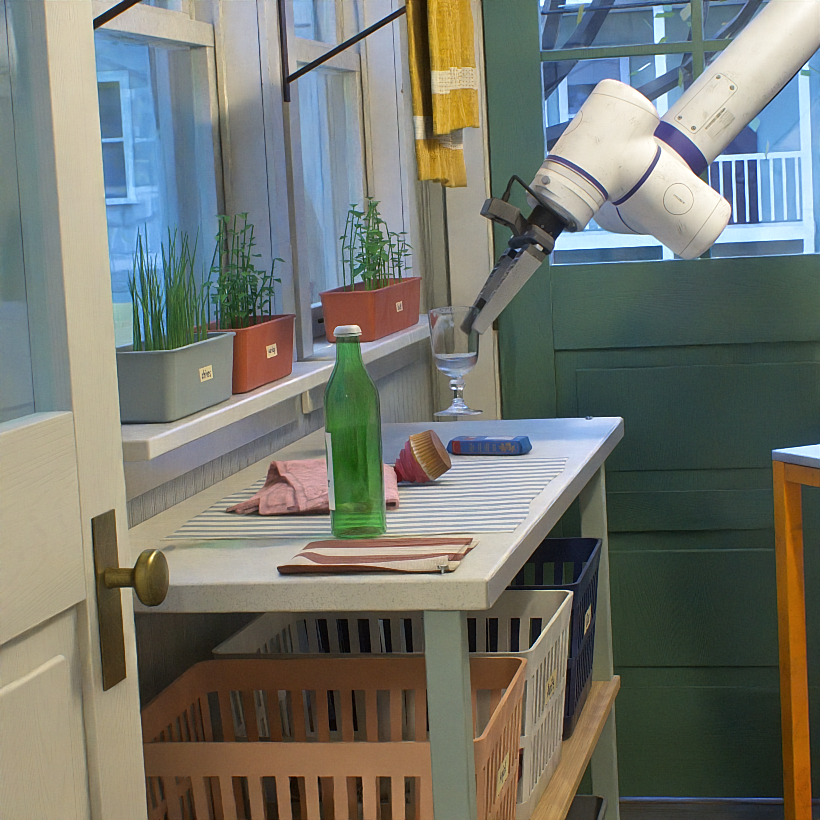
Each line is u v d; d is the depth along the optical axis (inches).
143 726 91.58
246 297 111.49
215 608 82.68
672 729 167.48
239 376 107.03
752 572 164.93
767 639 165.33
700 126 117.50
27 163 71.72
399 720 99.20
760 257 161.69
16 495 68.72
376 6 157.52
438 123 107.80
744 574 165.08
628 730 168.19
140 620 98.14
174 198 122.07
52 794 71.47
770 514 163.89
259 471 113.57
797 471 129.45
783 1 118.84
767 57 118.00
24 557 69.21
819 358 162.13
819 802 165.96
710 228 112.18
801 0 118.46
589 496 128.86
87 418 74.65
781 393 162.83
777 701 165.54
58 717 72.12
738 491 164.17
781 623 132.53
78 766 74.19
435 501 99.61
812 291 161.22
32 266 71.91
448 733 81.82
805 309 161.48
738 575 165.18
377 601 81.34
